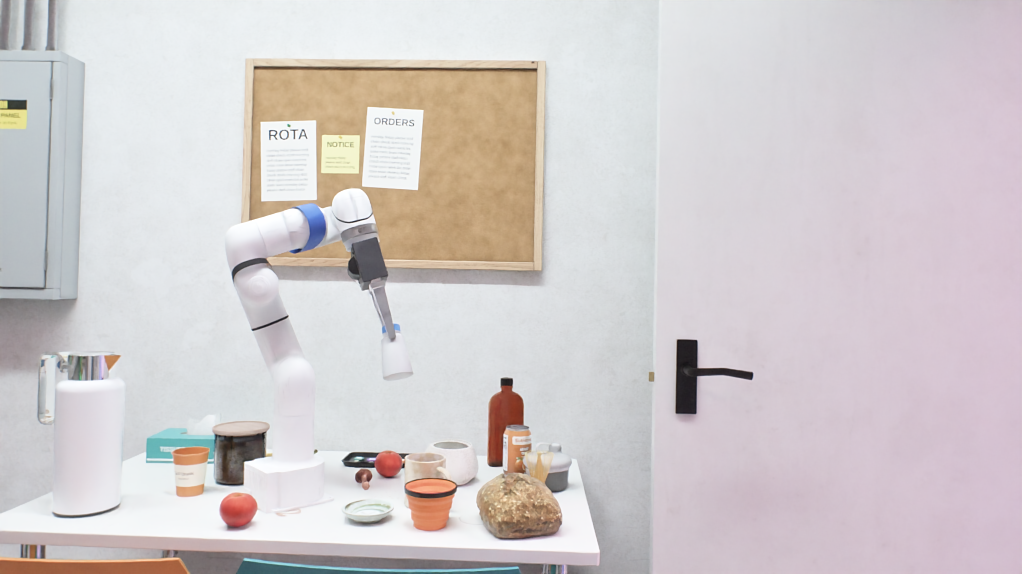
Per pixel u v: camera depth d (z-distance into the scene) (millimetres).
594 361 1786
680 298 1390
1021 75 1348
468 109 1798
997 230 1346
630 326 1784
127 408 1834
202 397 1826
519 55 1809
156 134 1845
